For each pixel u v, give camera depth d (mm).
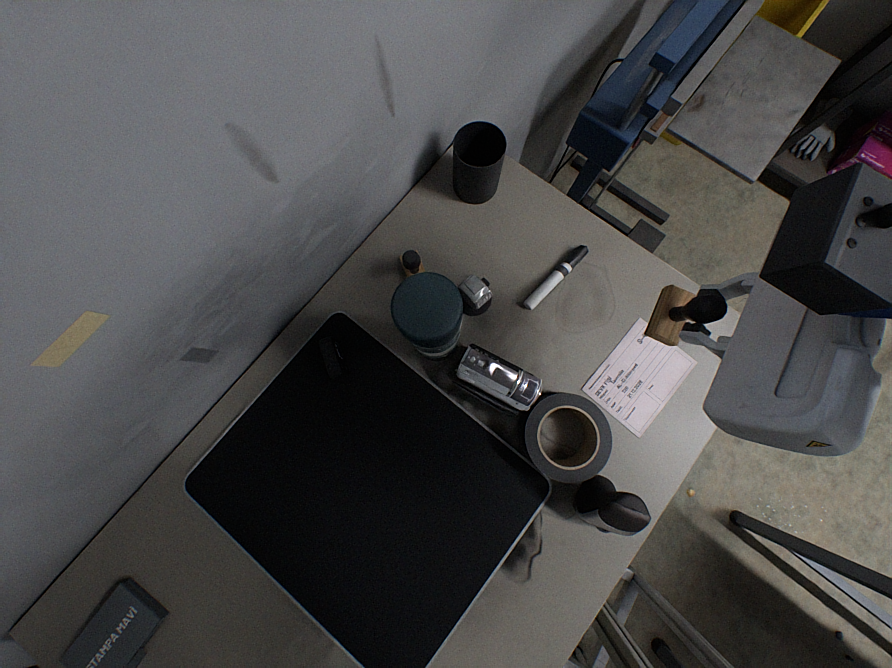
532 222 567
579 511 456
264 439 503
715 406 261
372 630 454
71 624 464
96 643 445
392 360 522
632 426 502
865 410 220
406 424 504
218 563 476
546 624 456
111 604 453
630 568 1213
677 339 351
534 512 479
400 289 302
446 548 471
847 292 177
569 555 472
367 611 458
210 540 482
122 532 485
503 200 576
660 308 357
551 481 490
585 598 461
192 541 482
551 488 484
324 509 483
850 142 1459
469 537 474
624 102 794
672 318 350
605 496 431
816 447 223
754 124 767
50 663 456
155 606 460
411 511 481
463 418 504
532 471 489
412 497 485
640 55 818
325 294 549
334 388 515
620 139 781
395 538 475
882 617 1104
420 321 296
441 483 488
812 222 186
